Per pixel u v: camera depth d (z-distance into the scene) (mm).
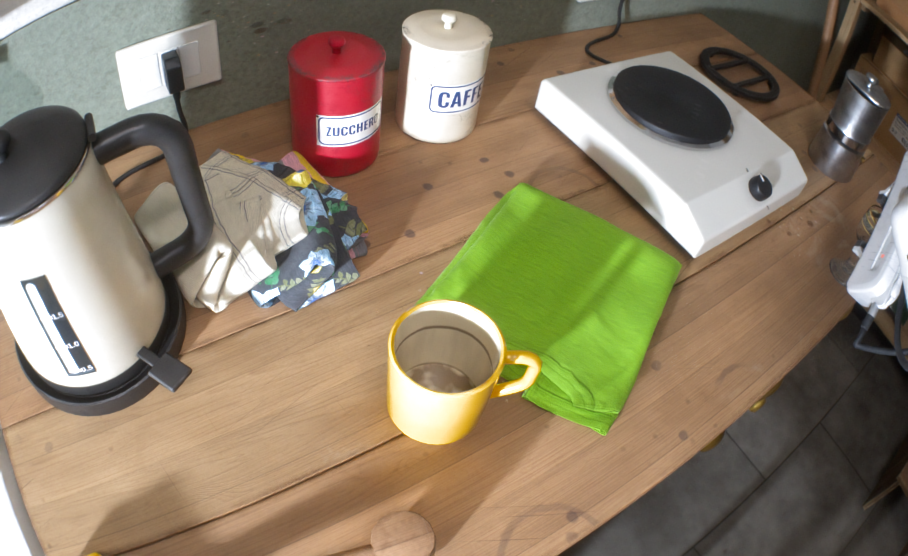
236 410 477
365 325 546
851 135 734
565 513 453
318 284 534
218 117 706
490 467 473
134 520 397
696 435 508
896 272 490
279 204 572
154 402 468
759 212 664
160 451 441
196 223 477
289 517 425
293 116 622
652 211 657
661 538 1300
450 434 462
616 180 688
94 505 396
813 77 1430
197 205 462
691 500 1370
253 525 416
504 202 657
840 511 1341
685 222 620
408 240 616
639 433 506
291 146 687
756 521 1333
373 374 516
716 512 1350
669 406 526
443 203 655
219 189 592
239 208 572
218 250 517
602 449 493
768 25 1290
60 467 408
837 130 750
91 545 371
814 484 1404
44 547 351
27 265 334
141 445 441
